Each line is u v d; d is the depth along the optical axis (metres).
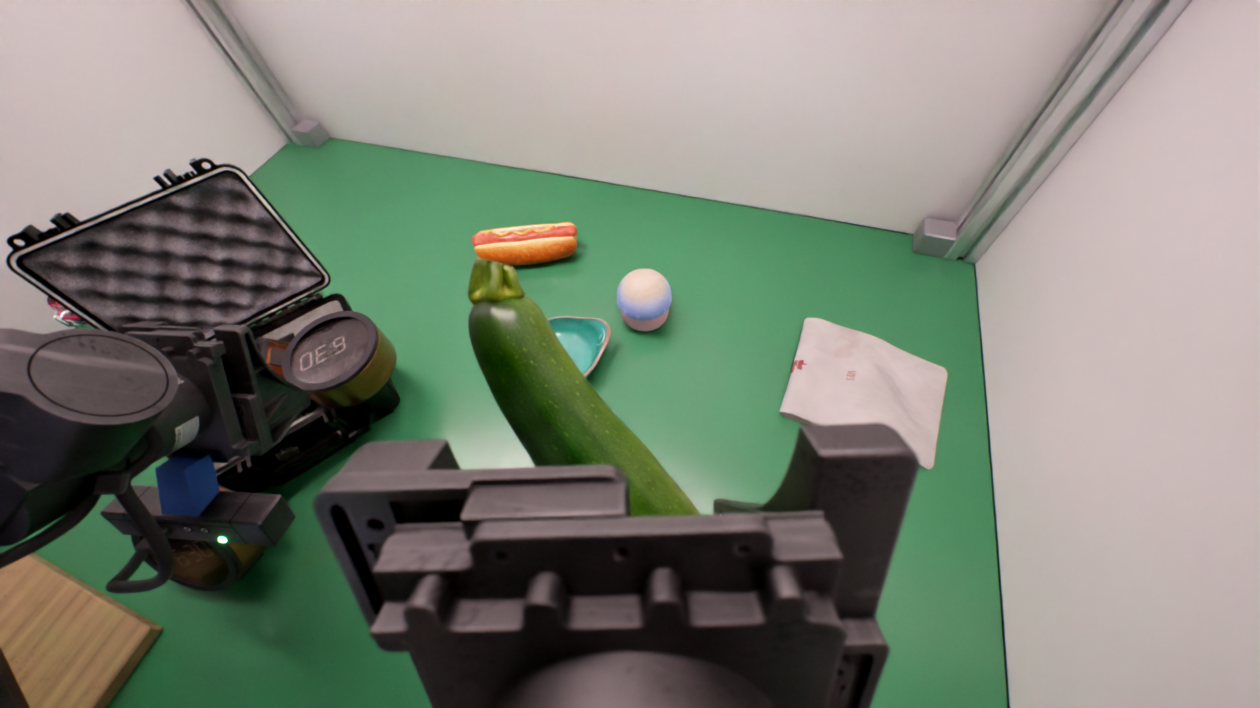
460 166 0.827
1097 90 0.428
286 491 0.515
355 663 0.420
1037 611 0.368
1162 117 0.363
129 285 0.480
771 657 0.078
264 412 0.346
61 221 0.424
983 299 0.578
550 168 0.788
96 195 0.665
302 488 0.516
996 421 0.488
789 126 0.593
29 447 0.201
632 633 0.076
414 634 0.076
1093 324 0.385
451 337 0.618
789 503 0.107
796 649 0.077
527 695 0.077
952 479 0.472
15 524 0.224
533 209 0.748
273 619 0.445
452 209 0.763
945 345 0.559
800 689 0.082
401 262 0.703
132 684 0.422
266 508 0.332
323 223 0.767
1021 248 0.521
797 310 0.602
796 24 0.499
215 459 0.337
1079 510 0.352
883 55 0.495
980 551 0.435
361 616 0.441
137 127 0.690
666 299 0.558
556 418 0.180
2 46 0.551
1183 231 0.321
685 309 0.616
